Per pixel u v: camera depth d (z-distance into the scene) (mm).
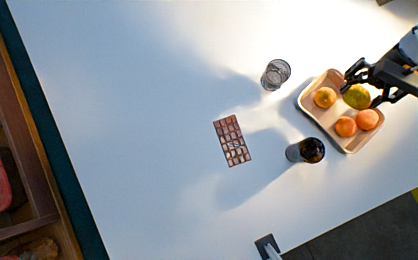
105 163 830
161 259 792
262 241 787
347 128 791
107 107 854
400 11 894
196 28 888
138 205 813
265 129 843
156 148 836
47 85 864
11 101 802
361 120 805
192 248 796
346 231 1600
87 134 843
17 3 902
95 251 911
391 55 557
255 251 795
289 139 839
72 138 841
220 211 810
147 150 835
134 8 899
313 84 823
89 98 858
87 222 941
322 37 883
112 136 842
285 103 854
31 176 743
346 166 827
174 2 901
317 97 815
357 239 1594
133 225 806
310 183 821
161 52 878
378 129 799
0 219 792
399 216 1611
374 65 597
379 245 1589
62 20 894
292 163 829
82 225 902
